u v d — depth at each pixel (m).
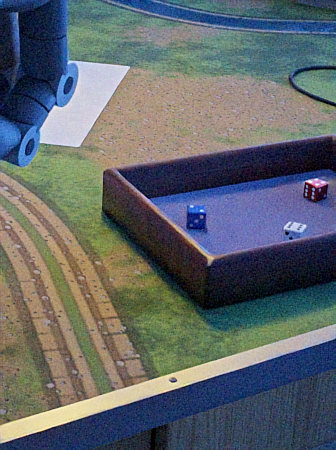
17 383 0.688
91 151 1.054
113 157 1.043
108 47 1.380
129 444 0.779
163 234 0.824
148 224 0.846
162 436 0.778
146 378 0.701
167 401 0.691
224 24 1.512
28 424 0.648
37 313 0.769
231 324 0.768
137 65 1.317
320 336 0.757
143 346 0.736
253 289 0.796
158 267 0.841
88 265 0.839
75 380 0.695
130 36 1.432
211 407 0.716
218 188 0.964
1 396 0.675
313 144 0.999
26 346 0.728
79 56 1.339
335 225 0.906
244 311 0.786
